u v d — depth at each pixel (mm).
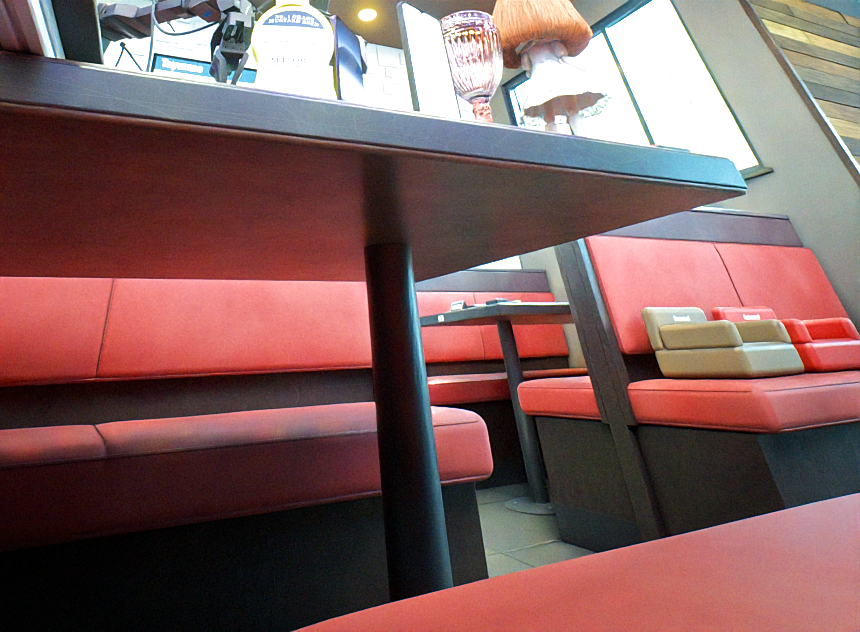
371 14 4325
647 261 1958
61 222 601
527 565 1579
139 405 1170
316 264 920
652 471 1550
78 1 378
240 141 409
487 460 976
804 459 1358
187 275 968
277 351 1290
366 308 1437
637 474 1560
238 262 872
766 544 249
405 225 685
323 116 441
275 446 862
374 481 888
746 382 1402
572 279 1904
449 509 966
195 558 799
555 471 1844
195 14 947
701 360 1541
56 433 906
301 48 553
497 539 1819
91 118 367
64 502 731
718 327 1520
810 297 2209
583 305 1842
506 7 769
